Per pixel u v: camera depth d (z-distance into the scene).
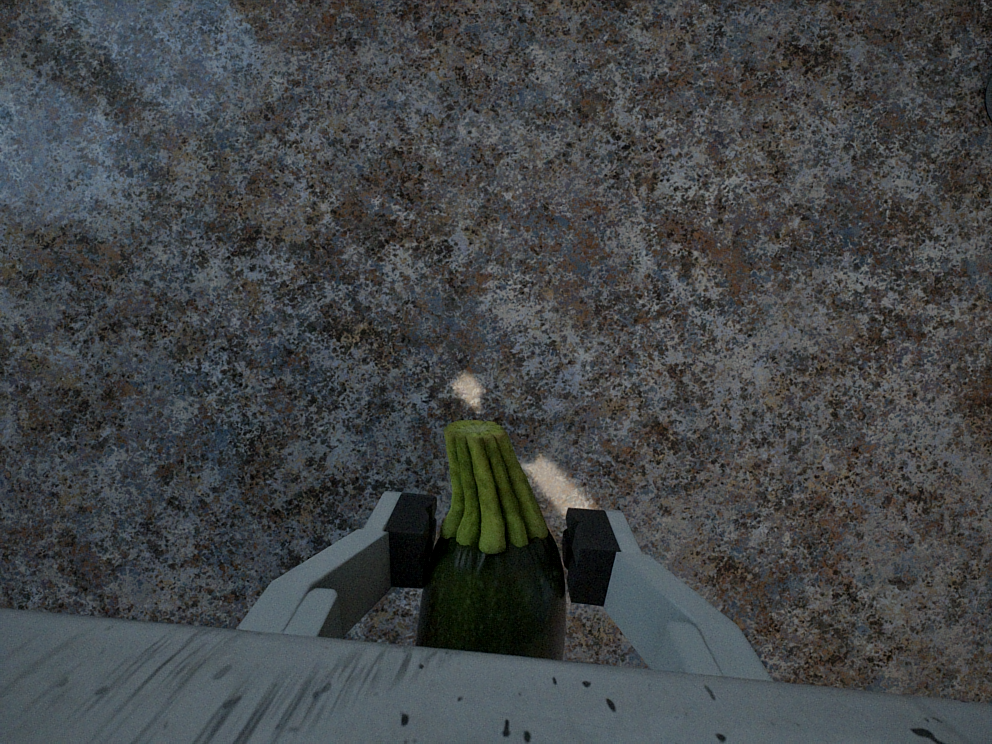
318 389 0.248
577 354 0.249
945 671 0.250
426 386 0.248
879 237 0.250
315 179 0.248
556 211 0.249
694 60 0.249
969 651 0.250
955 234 0.250
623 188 0.249
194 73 0.247
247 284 0.248
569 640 0.249
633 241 0.249
